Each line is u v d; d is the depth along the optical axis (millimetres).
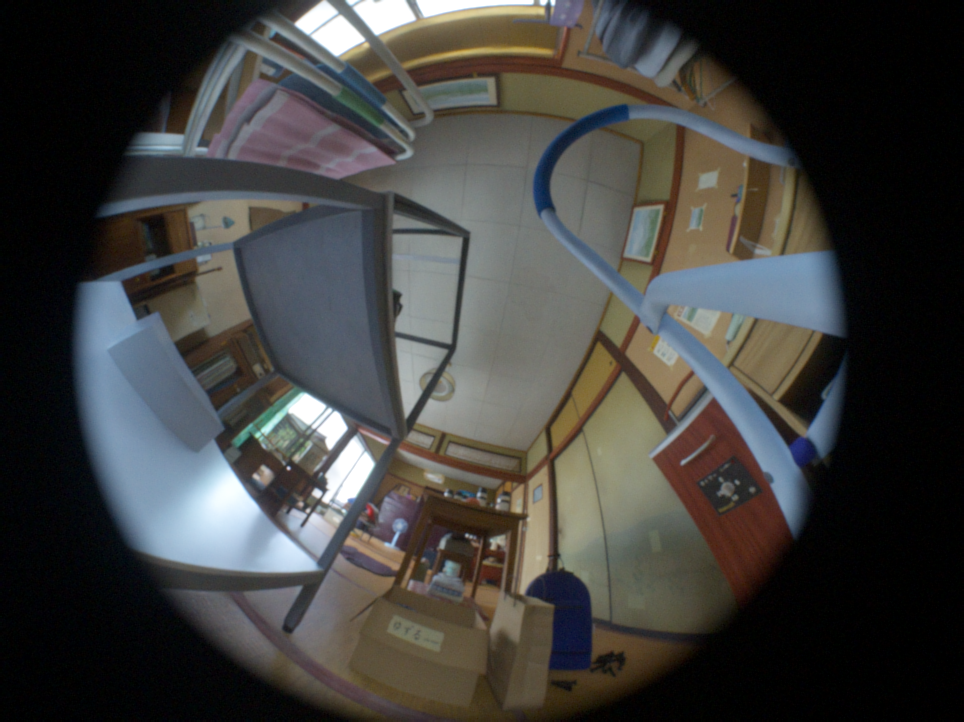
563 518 1285
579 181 1095
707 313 465
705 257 441
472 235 1645
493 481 4220
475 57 366
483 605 674
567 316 1777
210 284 673
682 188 465
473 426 3106
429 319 2267
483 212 1502
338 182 177
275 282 495
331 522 1738
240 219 736
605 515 803
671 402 572
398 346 2631
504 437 3056
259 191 90
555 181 1167
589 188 1097
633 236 1017
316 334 552
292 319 562
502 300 1904
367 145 238
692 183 377
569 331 1848
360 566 751
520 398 2503
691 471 240
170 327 352
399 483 4304
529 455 2927
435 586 482
